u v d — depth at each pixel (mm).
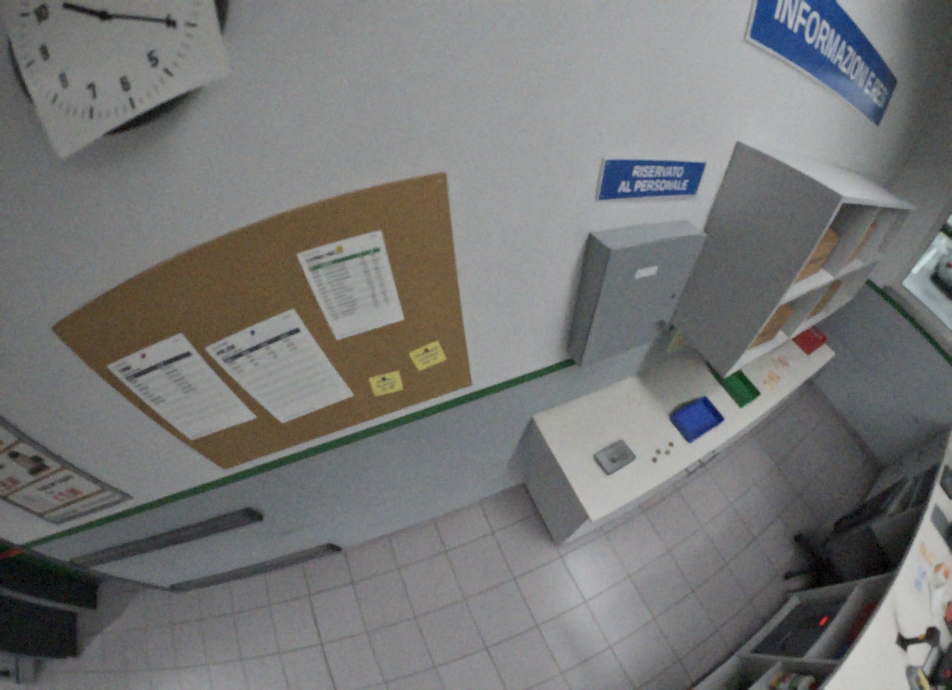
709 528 1801
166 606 1172
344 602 1463
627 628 1449
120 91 142
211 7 143
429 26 297
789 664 870
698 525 1817
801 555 1619
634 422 1279
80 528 525
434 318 697
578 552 1734
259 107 280
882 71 539
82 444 404
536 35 353
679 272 840
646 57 426
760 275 754
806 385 2571
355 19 253
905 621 627
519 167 527
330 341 611
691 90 503
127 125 174
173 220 311
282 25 218
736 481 1999
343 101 331
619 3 335
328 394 712
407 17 277
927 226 1192
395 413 901
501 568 1668
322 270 496
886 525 1226
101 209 226
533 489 1745
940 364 1342
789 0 341
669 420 1287
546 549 1744
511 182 545
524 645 1398
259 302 474
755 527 1780
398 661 1294
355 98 335
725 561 1657
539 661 1343
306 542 1338
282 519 1075
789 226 624
